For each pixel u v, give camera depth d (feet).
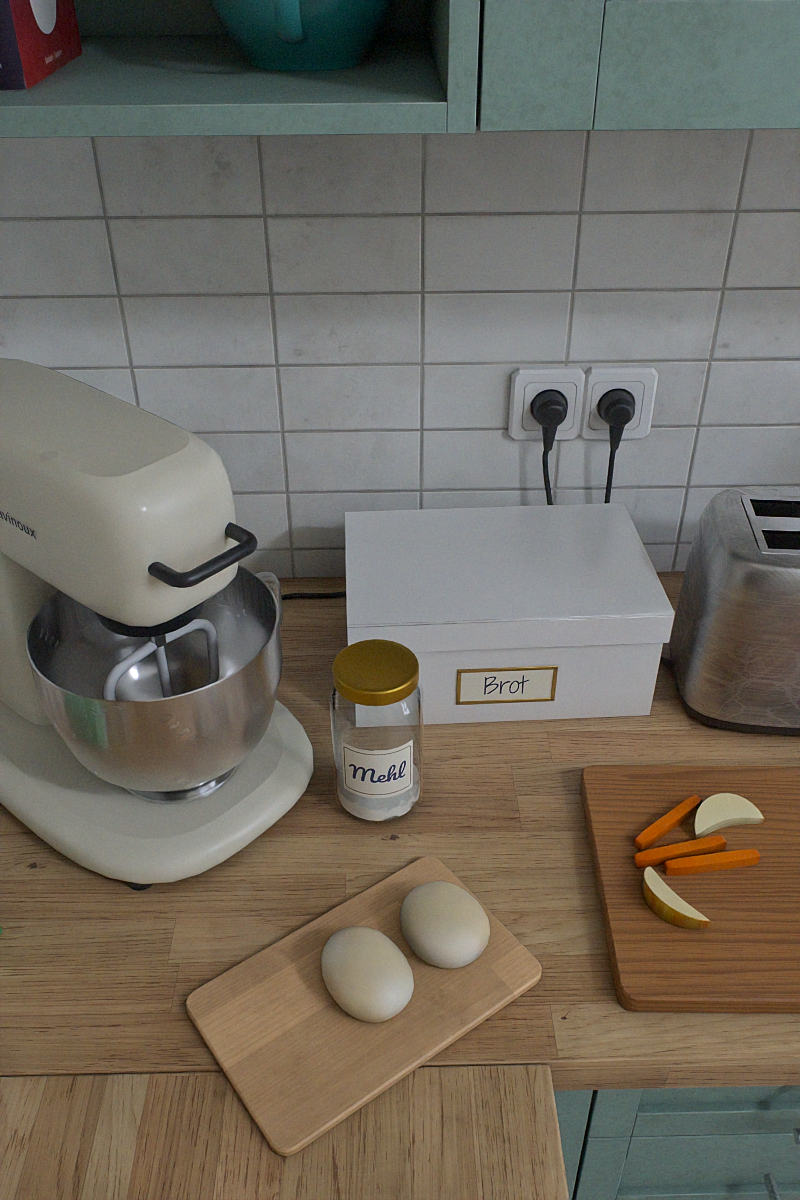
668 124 2.083
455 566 3.291
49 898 2.762
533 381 3.502
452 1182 2.164
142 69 2.390
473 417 3.613
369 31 2.344
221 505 2.435
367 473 3.734
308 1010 2.460
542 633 3.101
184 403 3.558
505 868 2.838
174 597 2.434
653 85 2.040
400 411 3.594
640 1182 3.052
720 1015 2.474
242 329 3.408
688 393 3.578
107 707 2.473
